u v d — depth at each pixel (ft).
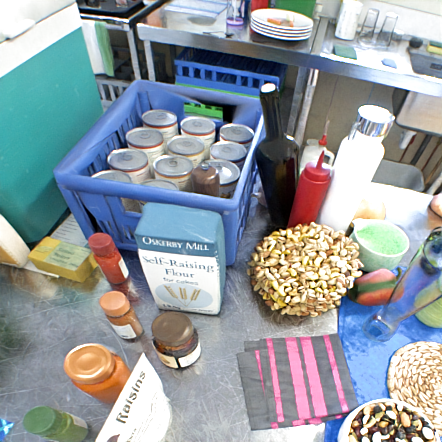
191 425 1.569
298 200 1.919
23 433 1.463
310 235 1.903
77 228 2.098
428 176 6.680
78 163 1.694
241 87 4.718
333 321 1.958
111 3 4.294
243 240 2.204
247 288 2.007
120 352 1.711
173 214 1.361
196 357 1.681
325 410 1.641
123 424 1.055
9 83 1.457
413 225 2.490
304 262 1.796
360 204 2.163
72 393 1.578
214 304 1.753
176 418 1.577
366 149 1.600
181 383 1.666
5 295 1.801
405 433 1.403
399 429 1.397
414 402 1.716
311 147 5.649
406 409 1.470
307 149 5.649
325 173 1.737
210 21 4.275
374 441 1.341
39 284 1.860
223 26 4.223
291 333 1.884
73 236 2.061
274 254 1.848
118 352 1.710
